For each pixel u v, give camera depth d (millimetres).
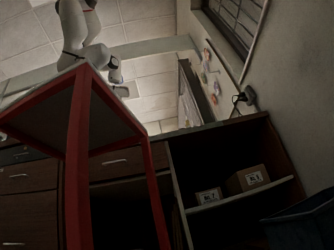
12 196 684
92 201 977
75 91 303
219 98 1582
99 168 809
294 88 690
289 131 780
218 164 1476
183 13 2122
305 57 582
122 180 804
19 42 2121
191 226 1222
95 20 810
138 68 3270
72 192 206
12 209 650
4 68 2366
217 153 1260
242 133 1049
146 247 1148
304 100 645
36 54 2400
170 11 2433
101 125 551
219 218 1241
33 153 813
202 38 1704
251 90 1042
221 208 1281
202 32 1658
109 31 2488
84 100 295
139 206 1316
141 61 3146
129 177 856
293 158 775
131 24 2482
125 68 3193
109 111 502
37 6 1806
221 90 1494
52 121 474
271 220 374
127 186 879
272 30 726
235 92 1242
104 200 1106
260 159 1071
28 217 636
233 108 1352
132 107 4211
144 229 1220
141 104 4198
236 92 1227
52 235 602
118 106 457
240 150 1344
